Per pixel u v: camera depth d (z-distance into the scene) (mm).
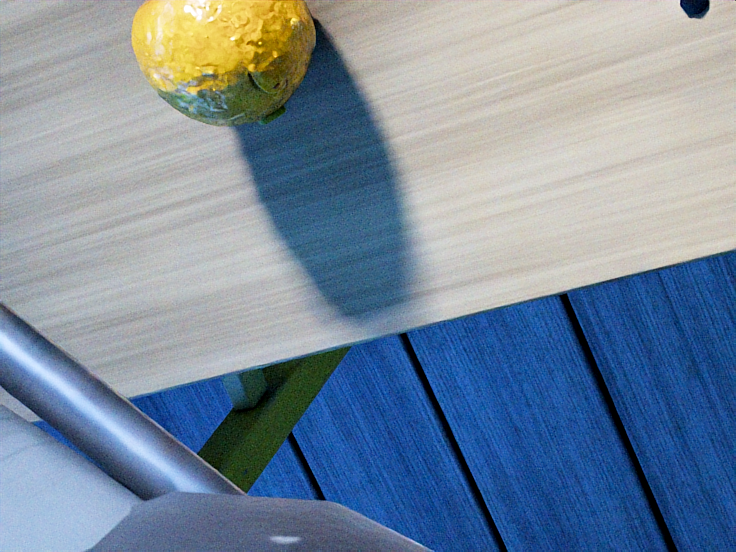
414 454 1450
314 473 1498
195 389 1499
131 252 503
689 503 1379
